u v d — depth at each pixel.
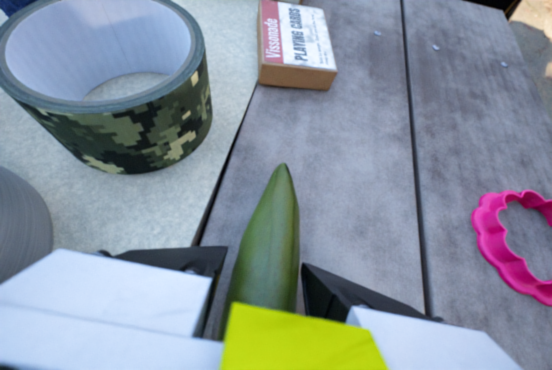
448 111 0.236
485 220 0.178
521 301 0.161
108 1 0.159
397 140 0.212
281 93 0.221
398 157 0.203
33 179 0.157
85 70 0.182
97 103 0.117
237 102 0.206
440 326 0.074
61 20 0.153
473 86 0.258
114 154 0.143
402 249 0.167
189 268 0.079
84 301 0.054
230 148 0.200
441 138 0.219
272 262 0.121
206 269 0.087
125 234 0.148
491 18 0.330
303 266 0.134
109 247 0.144
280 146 0.194
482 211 0.185
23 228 0.122
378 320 0.070
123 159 0.149
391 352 0.060
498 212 0.190
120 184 0.162
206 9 0.260
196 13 0.255
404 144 0.210
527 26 2.001
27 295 0.052
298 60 0.207
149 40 0.184
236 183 0.175
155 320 0.054
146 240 0.148
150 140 0.142
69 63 0.169
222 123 0.194
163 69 0.206
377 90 0.238
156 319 0.054
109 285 0.060
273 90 0.222
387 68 0.255
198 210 0.160
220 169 0.175
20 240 0.118
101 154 0.143
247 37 0.246
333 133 0.207
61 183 0.157
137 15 0.169
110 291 0.058
